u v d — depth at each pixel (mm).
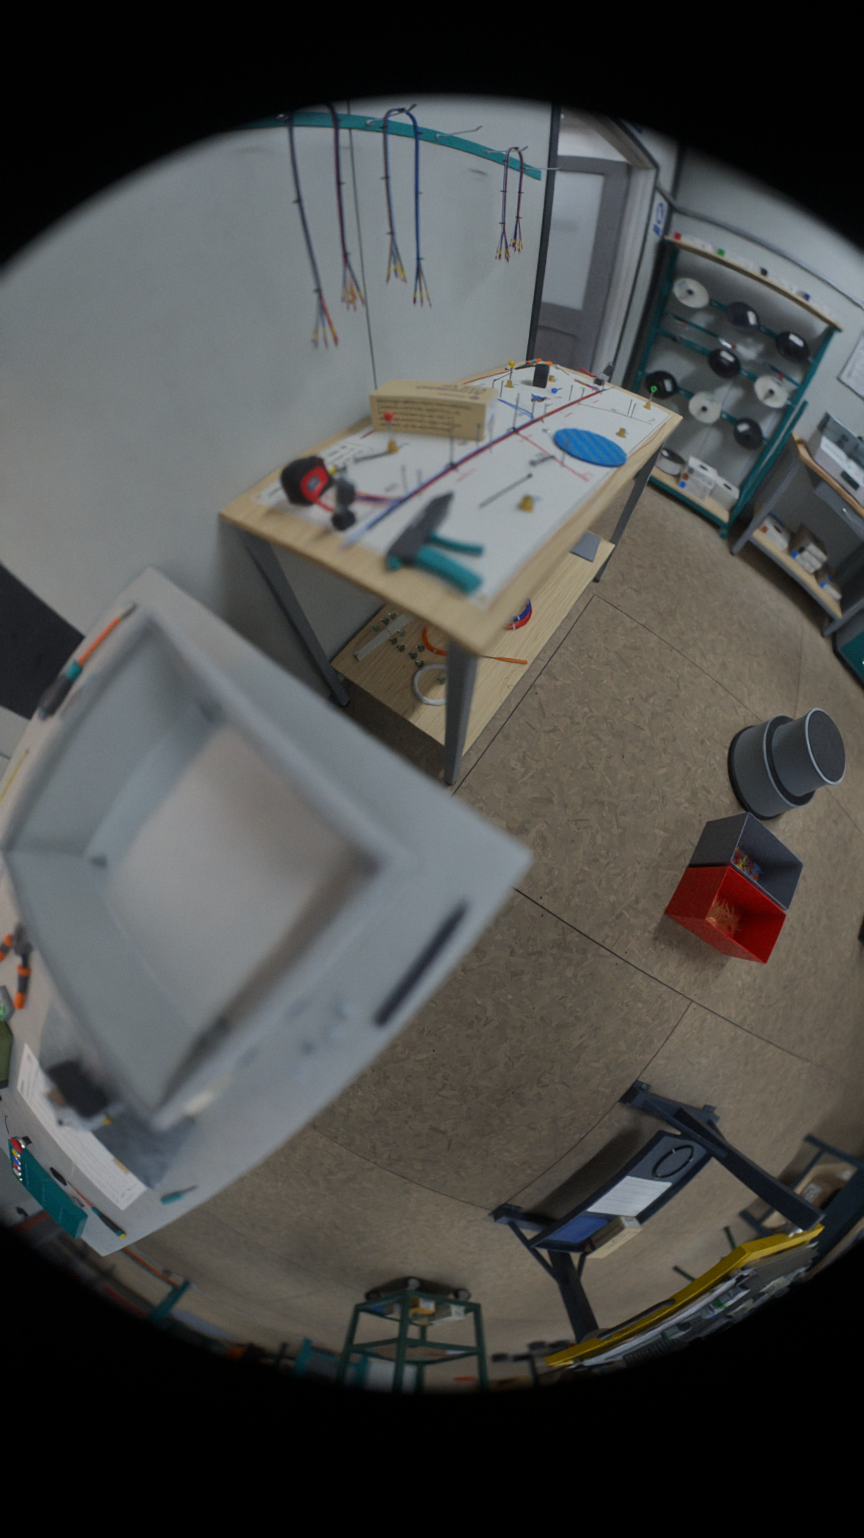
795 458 901
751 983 938
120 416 230
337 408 515
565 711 1294
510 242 278
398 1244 553
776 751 997
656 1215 517
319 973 176
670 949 1020
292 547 450
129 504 341
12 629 265
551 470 505
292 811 312
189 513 444
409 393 471
